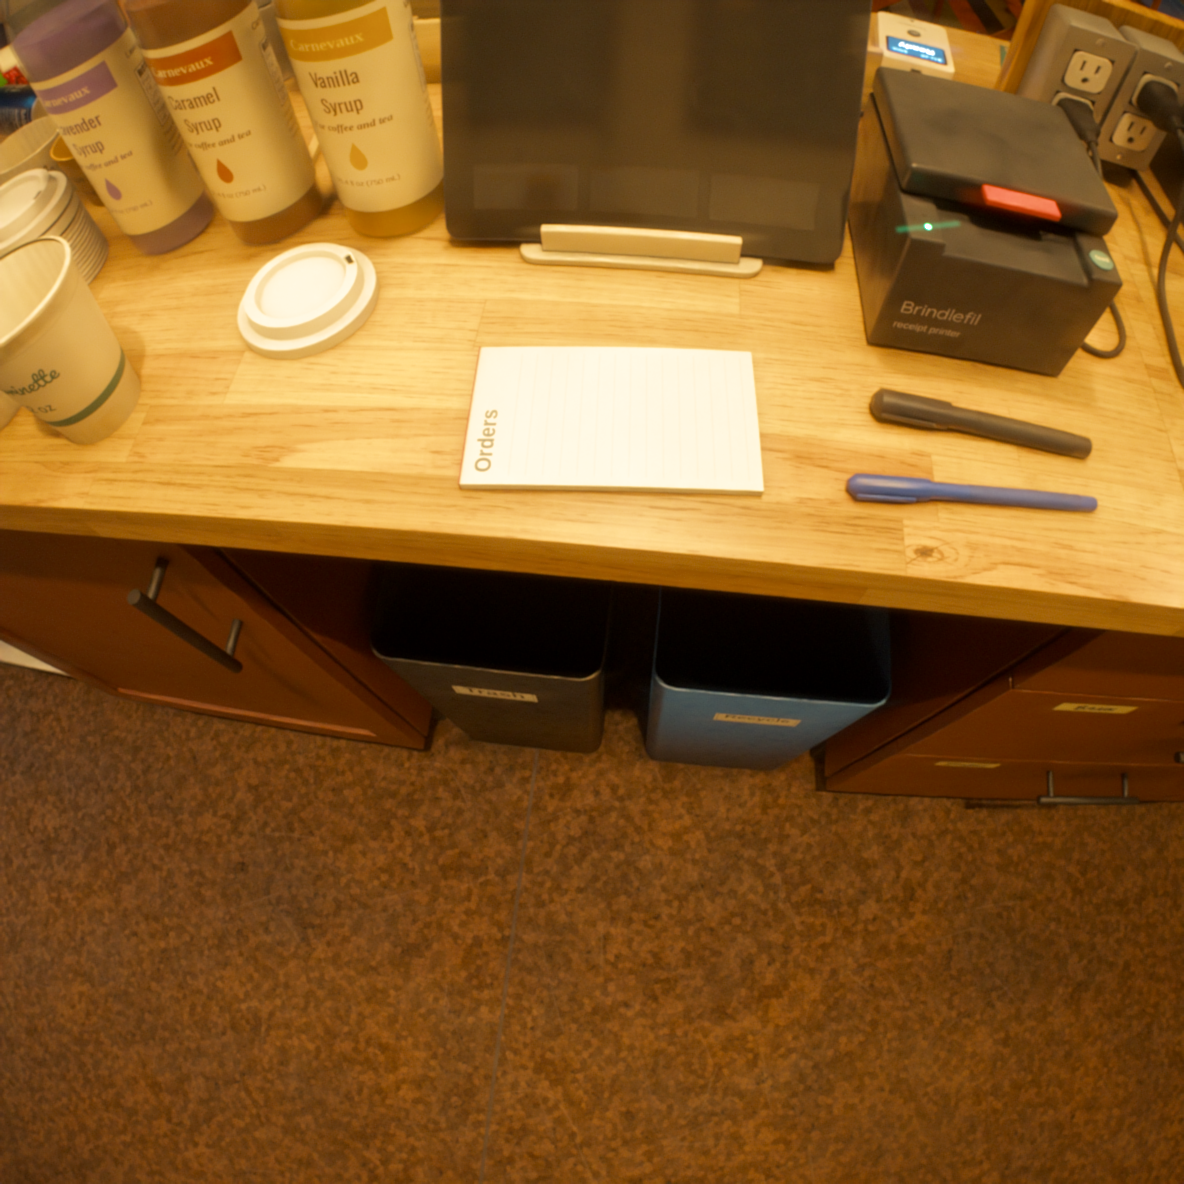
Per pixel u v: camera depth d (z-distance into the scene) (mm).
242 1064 1033
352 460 375
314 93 338
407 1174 961
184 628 521
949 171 306
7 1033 1035
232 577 544
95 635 794
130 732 1269
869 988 1049
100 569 559
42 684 1315
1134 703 541
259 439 385
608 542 349
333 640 753
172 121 394
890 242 342
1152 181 467
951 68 498
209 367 409
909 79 342
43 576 602
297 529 371
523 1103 1008
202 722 1273
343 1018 1067
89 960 1099
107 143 361
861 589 357
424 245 438
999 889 1092
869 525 347
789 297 407
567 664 1284
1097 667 471
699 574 365
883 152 348
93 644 845
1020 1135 920
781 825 1164
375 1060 1039
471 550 371
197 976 1093
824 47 327
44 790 1227
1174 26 349
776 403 377
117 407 385
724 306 405
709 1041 1035
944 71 497
